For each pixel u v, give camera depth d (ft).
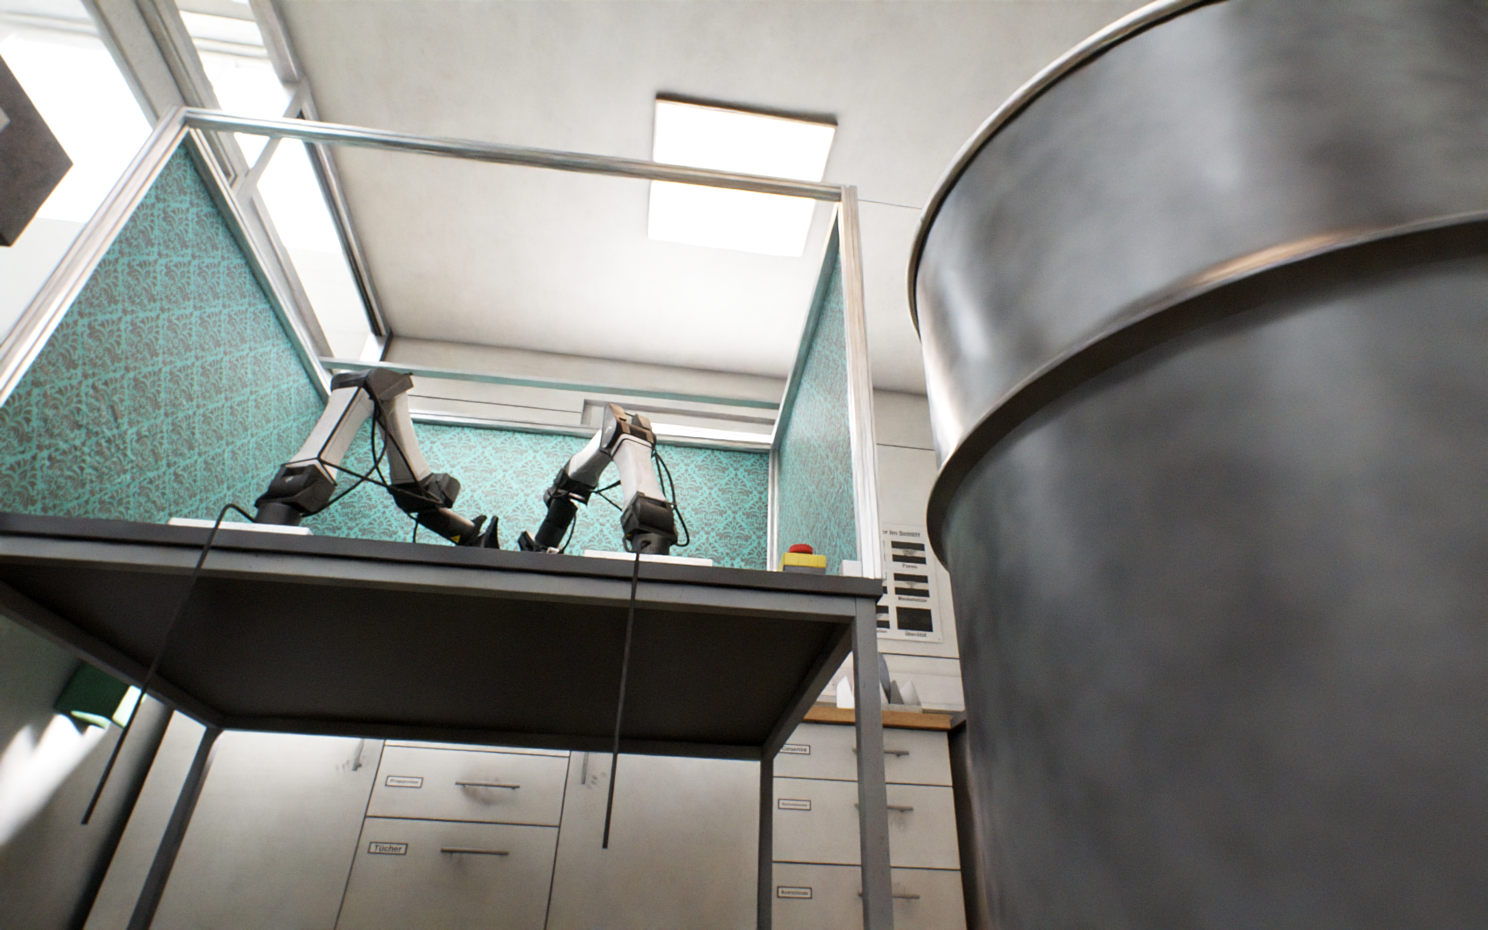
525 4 7.715
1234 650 1.009
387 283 11.020
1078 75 1.639
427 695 5.694
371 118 8.829
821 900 6.995
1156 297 1.290
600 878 6.845
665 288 10.963
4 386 4.055
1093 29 7.741
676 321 11.522
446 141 5.381
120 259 4.899
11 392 4.200
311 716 6.303
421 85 8.475
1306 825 0.887
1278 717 0.946
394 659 5.021
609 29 7.903
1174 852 0.984
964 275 1.770
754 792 7.397
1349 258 1.118
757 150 8.967
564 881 6.794
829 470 5.603
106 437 4.926
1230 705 0.989
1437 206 1.141
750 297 11.063
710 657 4.804
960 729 8.053
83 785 6.249
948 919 7.056
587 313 11.431
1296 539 1.012
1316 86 1.329
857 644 3.832
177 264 5.443
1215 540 1.079
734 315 11.380
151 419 5.329
